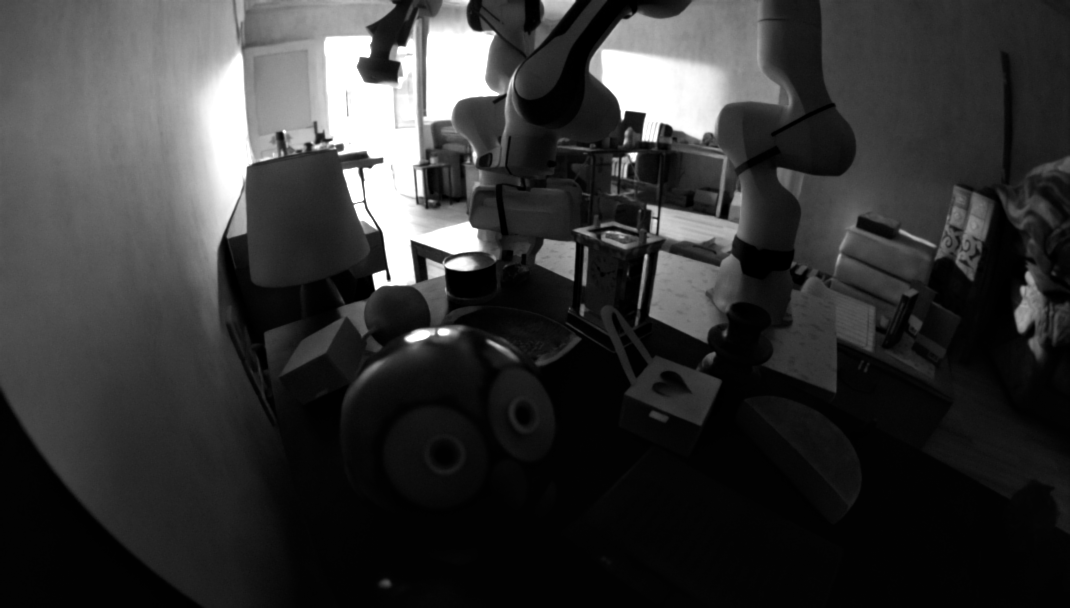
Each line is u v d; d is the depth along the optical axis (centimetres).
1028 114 77.1
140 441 13.4
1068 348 61.1
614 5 35.1
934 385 78.6
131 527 8.8
